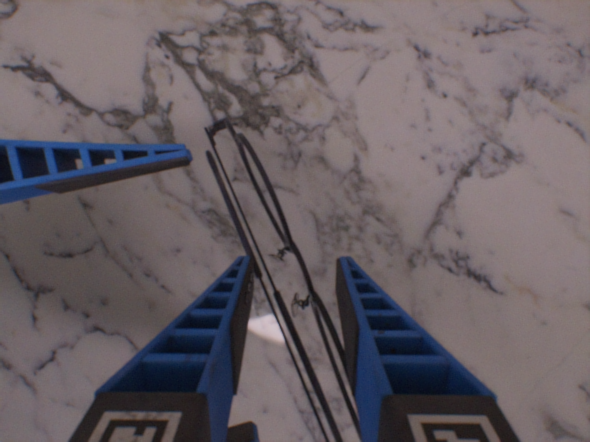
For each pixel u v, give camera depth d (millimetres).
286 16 301
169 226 297
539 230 290
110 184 300
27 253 299
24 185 124
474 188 292
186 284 295
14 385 295
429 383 82
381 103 297
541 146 292
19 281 298
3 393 295
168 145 134
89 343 295
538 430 284
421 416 66
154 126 301
